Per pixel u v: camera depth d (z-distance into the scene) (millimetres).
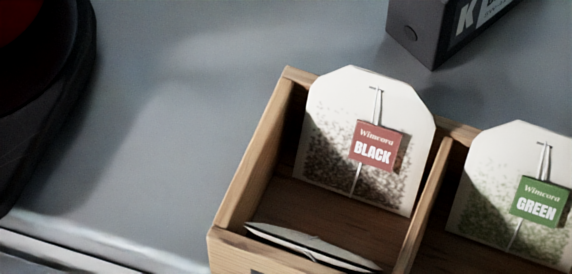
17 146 492
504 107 524
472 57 536
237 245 444
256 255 443
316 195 496
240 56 536
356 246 485
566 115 522
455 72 532
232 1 550
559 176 454
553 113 522
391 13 528
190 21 545
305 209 493
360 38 540
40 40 516
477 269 481
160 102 524
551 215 461
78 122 520
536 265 482
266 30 542
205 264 489
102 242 496
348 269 481
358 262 431
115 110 522
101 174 508
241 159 511
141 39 540
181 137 516
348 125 473
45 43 515
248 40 540
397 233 488
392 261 482
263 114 471
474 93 527
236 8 548
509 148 455
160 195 503
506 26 544
